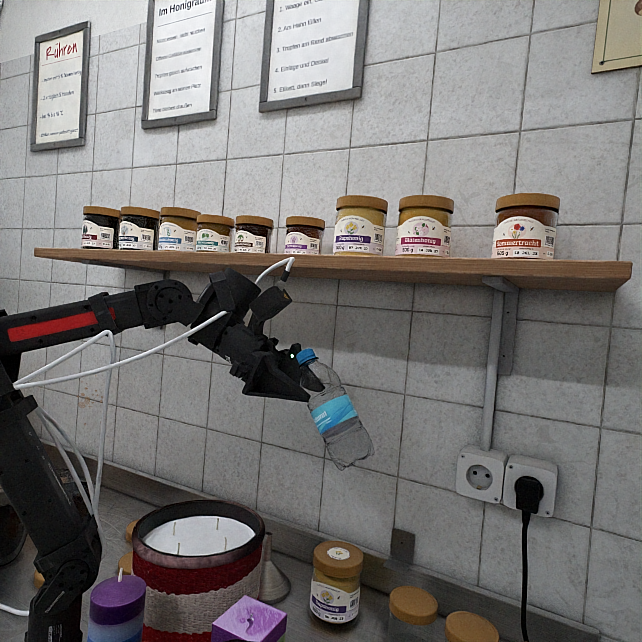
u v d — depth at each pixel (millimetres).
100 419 1224
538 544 737
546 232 627
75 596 612
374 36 873
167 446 1112
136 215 971
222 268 860
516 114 757
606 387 696
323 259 668
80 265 1267
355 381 885
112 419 1203
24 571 817
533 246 626
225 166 1036
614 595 691
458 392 796
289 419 953
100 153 1232
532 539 741
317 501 922
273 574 803
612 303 693
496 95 772
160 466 1122
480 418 779
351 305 890
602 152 701
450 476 801
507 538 758
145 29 1155
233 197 1025
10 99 1421
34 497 601
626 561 684
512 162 759
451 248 803
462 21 799
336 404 602
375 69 872
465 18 796
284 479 958
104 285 1221
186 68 1086
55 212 1319
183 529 742
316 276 869
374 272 667
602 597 698
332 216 911
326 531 912
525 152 750
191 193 1083
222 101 1041
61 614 617
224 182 1037
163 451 1118
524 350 748
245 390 602
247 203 1007
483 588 775
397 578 821
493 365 750
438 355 812
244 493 1005
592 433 704
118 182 1199
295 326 949
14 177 1411
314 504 925
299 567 890
